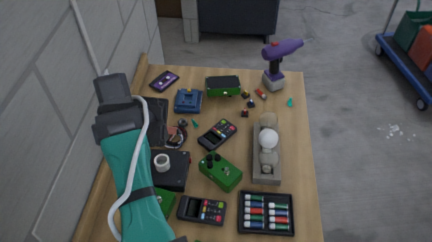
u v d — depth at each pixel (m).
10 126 0.579
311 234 0.885
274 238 0.878
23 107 0.611
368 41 2.923
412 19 2.567
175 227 0.895
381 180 2.032
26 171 0.630
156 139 0.691
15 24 0.577
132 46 1.181
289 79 1.275
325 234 1.815
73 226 0.827
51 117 0.702
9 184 0.585
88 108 0.871
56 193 0.739
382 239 1.801
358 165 2.100
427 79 2.360
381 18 3.150
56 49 0.706
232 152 1.053
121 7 1.057
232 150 1.058
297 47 1.145
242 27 2.800
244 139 1.087
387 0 3.353
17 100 0.593
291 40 1.130
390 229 1.836
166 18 3.151
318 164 2.103
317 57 2.785
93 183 0.914
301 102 1.196
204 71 1.304
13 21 0.572
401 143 2.212
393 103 2.446
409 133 2.267
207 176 0.990
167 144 1.073
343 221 1.863
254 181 0.969
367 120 2.340
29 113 0.629
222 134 1.078
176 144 1.057
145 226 0.409
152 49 1.438
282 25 3.083
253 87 1.246
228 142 1.079
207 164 0.963
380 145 2.201
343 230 1.830
